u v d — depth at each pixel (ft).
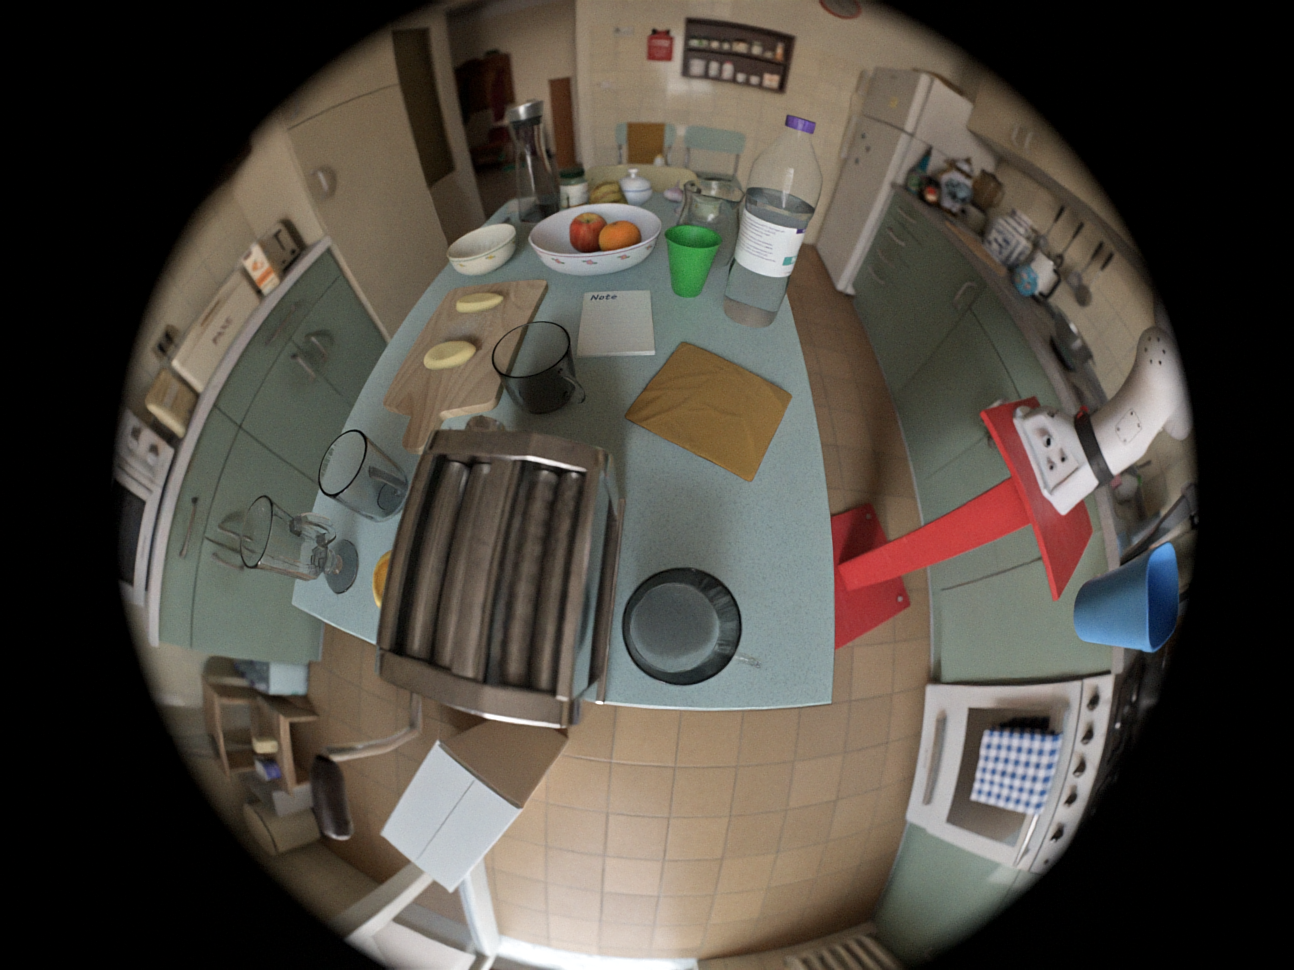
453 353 1.316
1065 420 0.925
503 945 1.356
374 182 2.158
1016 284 2.051
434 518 0.720
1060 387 1.440
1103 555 1.015
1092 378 1.630
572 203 2.079
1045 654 1.442
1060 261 1.507
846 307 5.691
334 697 2.699
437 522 0.718
